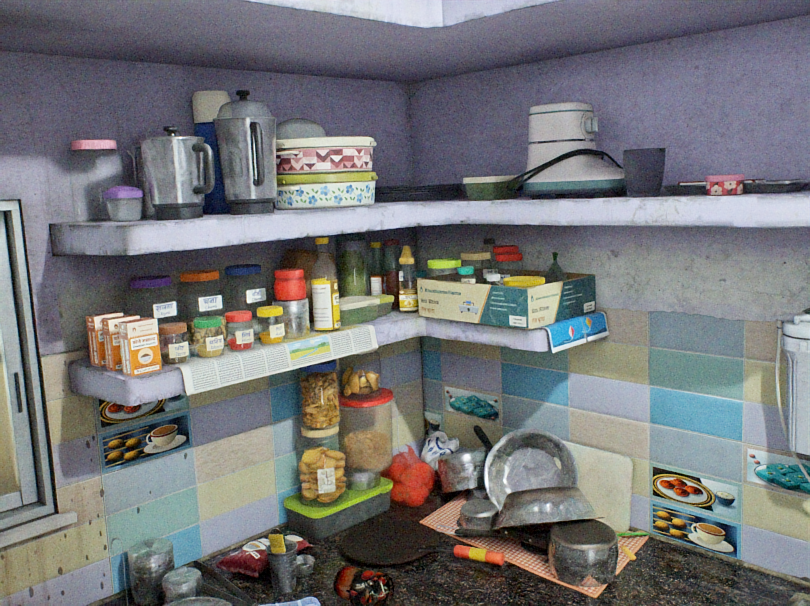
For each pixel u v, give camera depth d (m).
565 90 2.086
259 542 2.024
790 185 1.576
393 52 1.870
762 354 1.810
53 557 1.785
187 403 1.991
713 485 1.937
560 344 1.909
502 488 2.240
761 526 1.870
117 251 1.519
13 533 1.702
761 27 1.727
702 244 1.883
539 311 1.905
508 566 1.947
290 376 2.212
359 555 2.015
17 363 1.755
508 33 1.692
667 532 2.044
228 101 1.892
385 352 2.468
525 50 1.932
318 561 2.017
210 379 1.686
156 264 1.916
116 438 1.866
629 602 1.765
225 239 1.620
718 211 1.520
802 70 1.681
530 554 2.001
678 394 1.968
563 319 1.977
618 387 2.084
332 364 2.138
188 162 1.603
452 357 2.490
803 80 1.683
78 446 1.804
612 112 1.999
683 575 1.872
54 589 1.792
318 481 2.142
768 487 1.845
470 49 1.884
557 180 1.803
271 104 2.114
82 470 1.815
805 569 1.812
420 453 2.616
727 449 1.900
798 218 1.426
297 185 1.897
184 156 1.596
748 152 1.780
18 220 1.699
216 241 1.605
